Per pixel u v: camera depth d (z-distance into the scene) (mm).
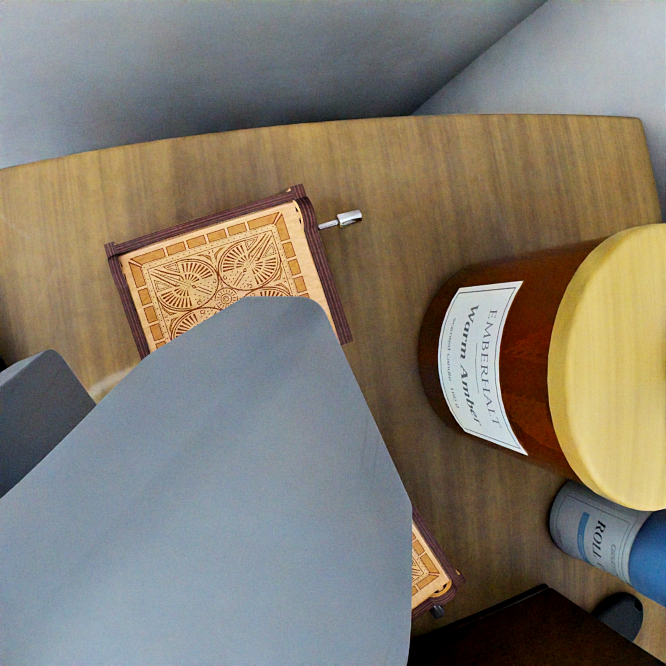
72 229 202
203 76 391
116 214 206
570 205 246
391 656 96
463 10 333
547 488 248
